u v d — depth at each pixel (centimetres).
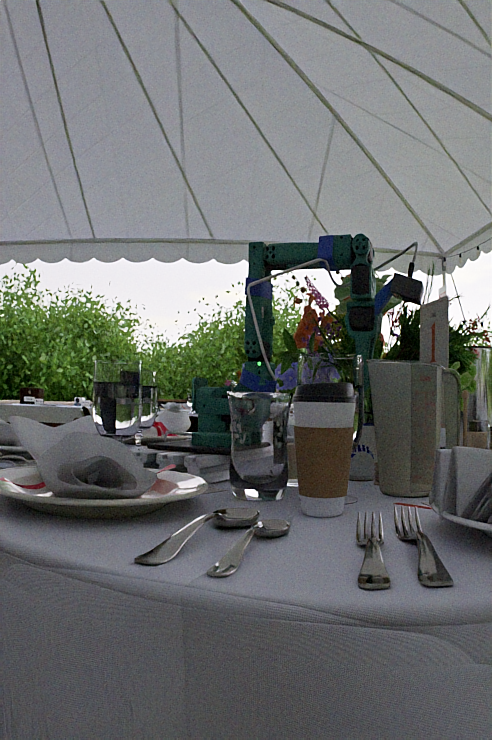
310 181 613.9
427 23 353.6
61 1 405.6
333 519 55.3
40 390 732.6
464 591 32.3
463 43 354.6
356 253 80.0
